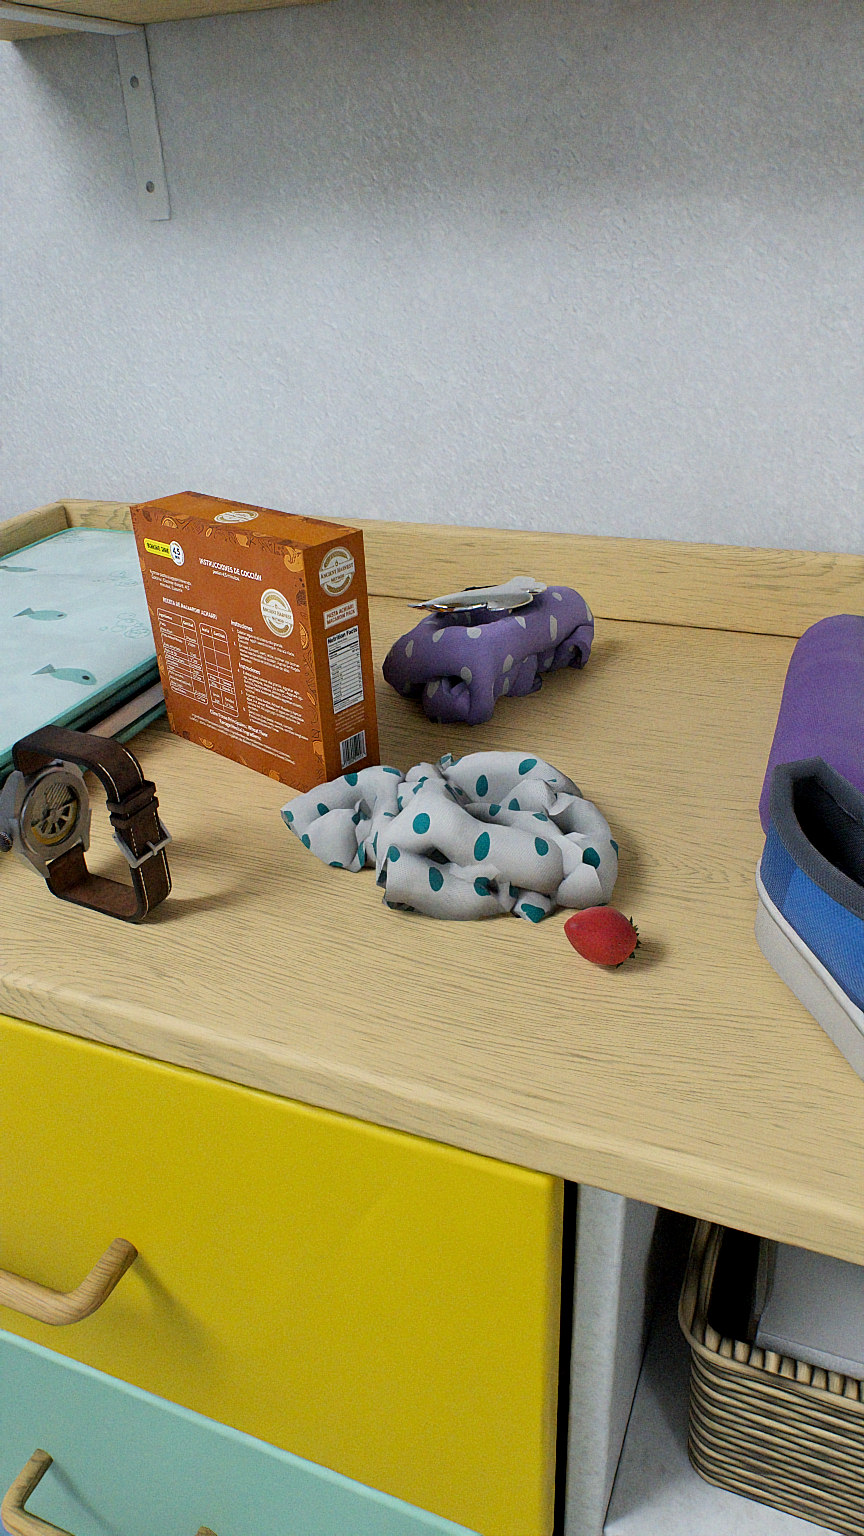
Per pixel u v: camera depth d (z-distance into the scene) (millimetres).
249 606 489
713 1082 344
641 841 471
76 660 572
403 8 607
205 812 510
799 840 361
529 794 441
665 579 678
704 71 567
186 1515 603
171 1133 417
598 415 674
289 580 461
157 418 800
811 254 588
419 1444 461
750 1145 321
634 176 603
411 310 688
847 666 507
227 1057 376
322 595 464
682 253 612
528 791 442
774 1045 357
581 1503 467
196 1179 427
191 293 741
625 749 547
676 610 685
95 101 702
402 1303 412
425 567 740
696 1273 452
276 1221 419
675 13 559
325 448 758
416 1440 460
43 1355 574
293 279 708
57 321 793
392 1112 355
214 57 659
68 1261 506
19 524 793
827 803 388
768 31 548
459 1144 350
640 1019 371
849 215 573
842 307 594
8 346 820
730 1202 315
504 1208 360
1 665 570
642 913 425
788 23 543
